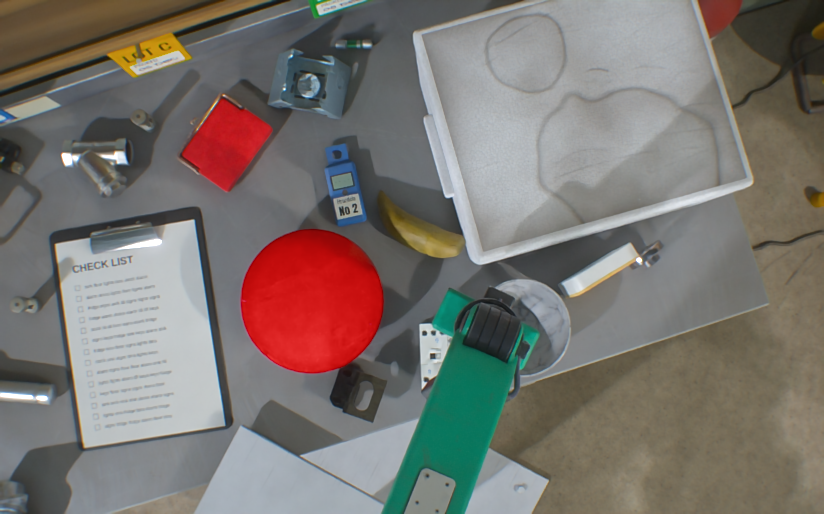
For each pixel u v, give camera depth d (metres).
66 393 1.270
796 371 2.116
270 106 1.292
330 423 1.259
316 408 1.261
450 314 0.968
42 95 1.231
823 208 2.142
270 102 1.273
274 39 1.299
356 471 2.110
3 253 1.286
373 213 1.278
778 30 2.175
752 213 2.145
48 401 1.242
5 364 1.274
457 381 0.817
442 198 1.277
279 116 1.291
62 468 1.262
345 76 1.274
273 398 1.263
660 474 2.107
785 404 2.112
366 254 1.203
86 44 0.965
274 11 1.230
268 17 1.229
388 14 1.298
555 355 1.212
